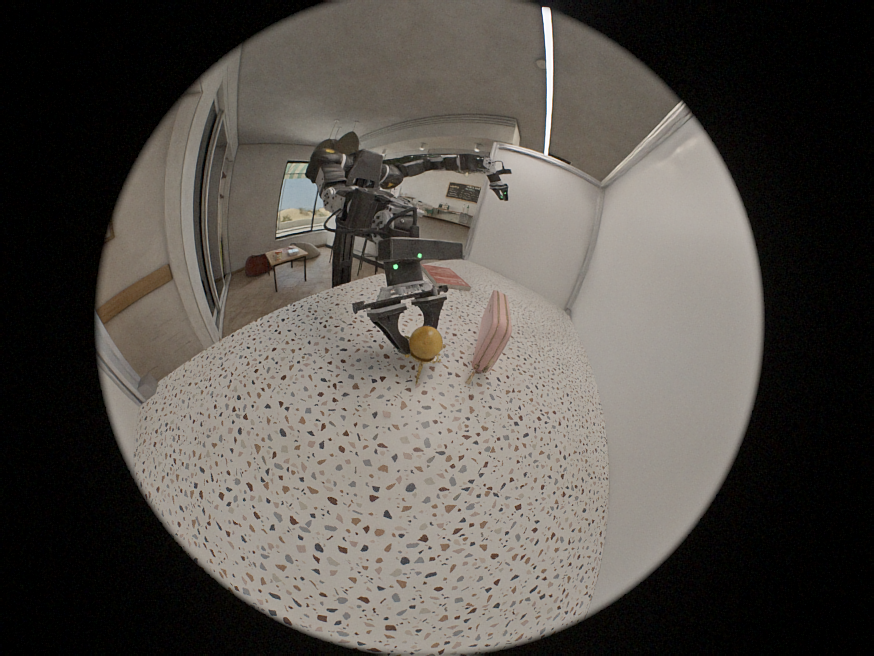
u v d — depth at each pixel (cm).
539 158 54.9
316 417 16.1
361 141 172.1
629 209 18.5
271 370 17.9
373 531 5.8
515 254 100.3
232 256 140.1
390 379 25.4
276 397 15.1
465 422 21.6
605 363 32.6
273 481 5.5
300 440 12.3
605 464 9.8
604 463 10.1
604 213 43.2
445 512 9.5
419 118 109.9
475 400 25.3
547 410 24.6
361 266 262.7
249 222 143.8
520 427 21.4
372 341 31.2
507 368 33.3
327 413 17.3
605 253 46.5
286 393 16.5
